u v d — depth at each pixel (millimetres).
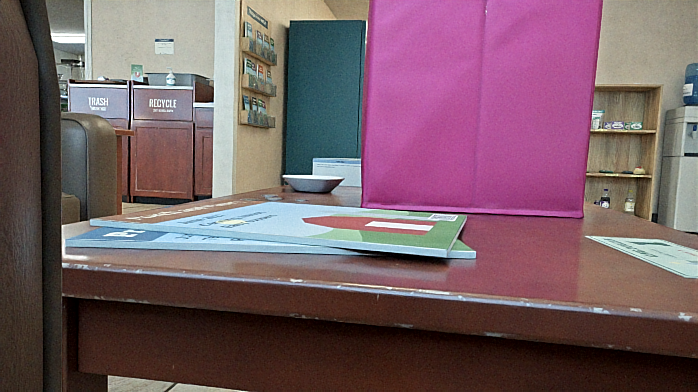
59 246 109
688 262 362
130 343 336
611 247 416
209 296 280
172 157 4521
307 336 314
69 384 339
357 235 363
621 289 279
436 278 286
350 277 281
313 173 1069
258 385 322
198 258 314
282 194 795
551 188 620
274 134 5083
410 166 622
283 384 319
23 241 90
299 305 272
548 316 250
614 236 479
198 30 4996
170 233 371
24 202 90
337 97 5118
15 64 86
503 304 254
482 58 612
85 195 1210
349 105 5103
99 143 1220
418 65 612
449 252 344
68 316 334
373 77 614
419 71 612
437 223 445
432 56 610
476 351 297
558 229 512
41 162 105
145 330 333
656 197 4390
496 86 613
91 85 4619
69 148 1193
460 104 615
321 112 5158
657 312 243
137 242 337
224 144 4069
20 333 88
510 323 253
